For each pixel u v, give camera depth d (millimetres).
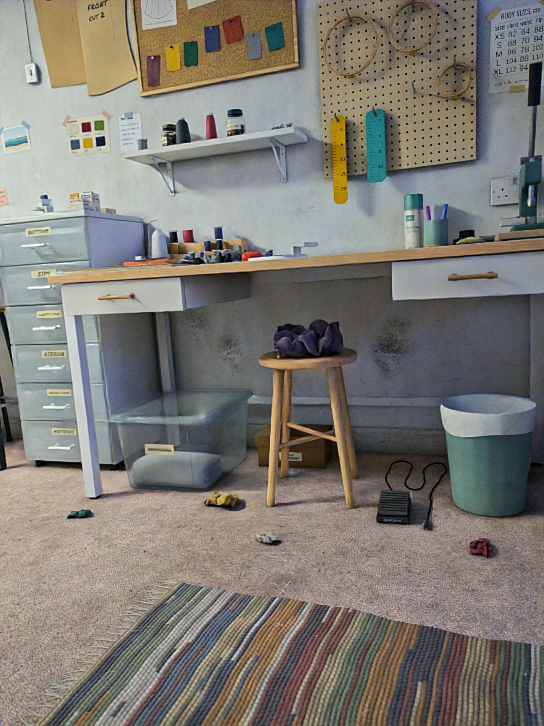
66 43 2391
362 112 2032
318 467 2091
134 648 1138
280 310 2280
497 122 1922
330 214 2152
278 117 2156
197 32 2190
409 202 1957
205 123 2254
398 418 2195
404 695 970
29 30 2439
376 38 1948
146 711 974
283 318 2281
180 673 1058
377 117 1994
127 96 2343
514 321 2005
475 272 1403
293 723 926
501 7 1867
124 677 1059
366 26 1983
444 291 1434
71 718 972
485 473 1587
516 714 920
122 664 1095
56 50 2411
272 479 1768
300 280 2158
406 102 1980
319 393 2284
